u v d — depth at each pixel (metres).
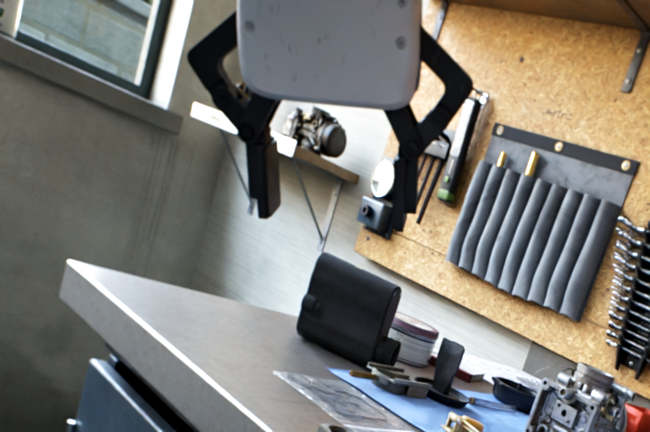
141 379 0.765
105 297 0.702
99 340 2.143
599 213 1.295
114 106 1.914
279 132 2.033
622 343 1.267
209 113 1.888
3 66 1.737
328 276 0.839
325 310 0.846
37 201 1.894
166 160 2.089
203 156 2.162
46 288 1.987
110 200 2.021
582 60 1.373
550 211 1.366
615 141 1.318
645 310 1.242
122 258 2.103
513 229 1.422
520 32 1.470
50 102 1.833
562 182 1.381
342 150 1.757
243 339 0.748
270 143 0.436
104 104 1.900
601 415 0.837
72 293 0.750
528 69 1.452
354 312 0.842
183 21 2.008
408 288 1.677
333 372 0.770
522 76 1.460
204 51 0.407
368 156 1.792
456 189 1.536
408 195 0.442
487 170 1.478
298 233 1.950
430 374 0.997
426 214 1.605
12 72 1.754
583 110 1.365
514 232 1.424
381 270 1.738
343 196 1.842
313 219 1.838
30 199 1.881
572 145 1.370
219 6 2.037
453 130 1.570
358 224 1.800
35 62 1.755
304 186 1.781
